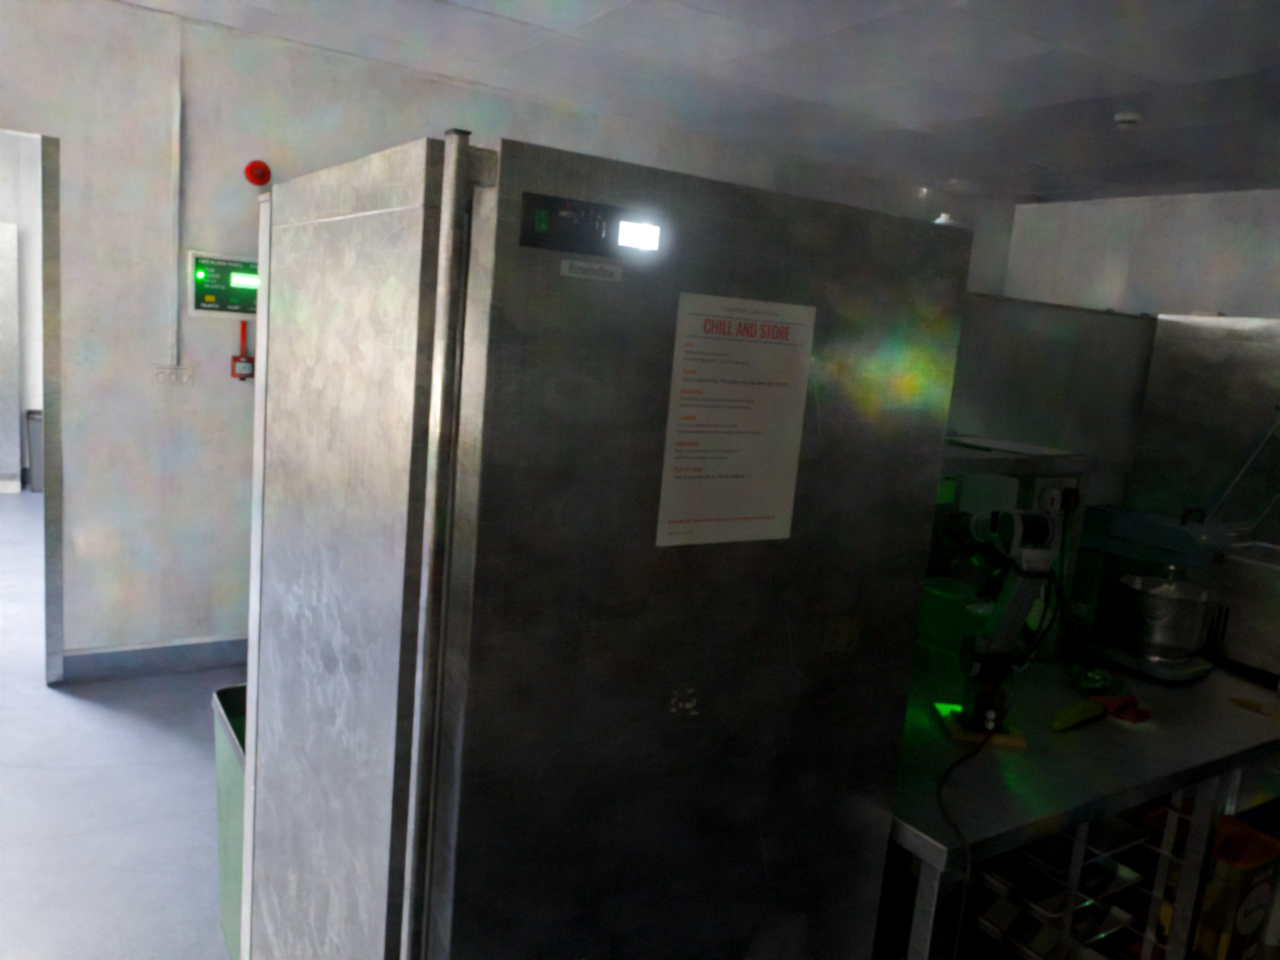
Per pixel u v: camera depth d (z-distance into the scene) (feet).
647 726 3.867
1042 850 6.347
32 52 11.173
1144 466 9.909
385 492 3.609
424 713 3.324
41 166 11.408
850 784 4.608
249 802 5.823
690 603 3.870
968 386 8.498
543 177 3.196
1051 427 9.260
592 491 3.524
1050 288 20.203
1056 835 6.564
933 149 15.833
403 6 10.707
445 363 3.133
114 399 12.273
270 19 11.688
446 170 3.066
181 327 12.536
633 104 14.510
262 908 5.531
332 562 4.223
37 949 7.625
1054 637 7.592
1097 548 7.894
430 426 3.211
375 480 3.707
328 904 4.345
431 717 3.339
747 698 4.137
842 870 4.694
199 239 12.462
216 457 13.056
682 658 3.900
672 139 15.973
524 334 3.263
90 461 12.255
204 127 12.259
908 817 4.905
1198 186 16.975
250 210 12.724
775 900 4.471
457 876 3.514
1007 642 5.906
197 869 8.852
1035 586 5.652
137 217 12.043
